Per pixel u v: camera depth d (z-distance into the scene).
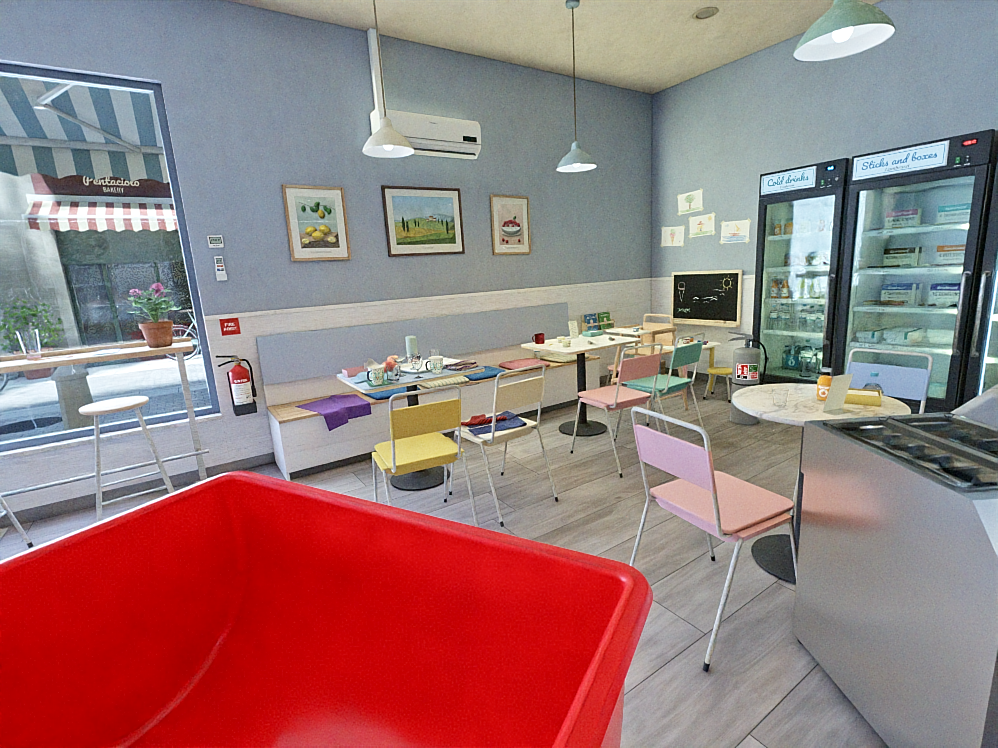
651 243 5.800
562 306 5.090
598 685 0.540
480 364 4.637
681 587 2.043
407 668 0.968
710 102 4.930
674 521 2.562
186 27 3.102
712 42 4.246
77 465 3.095
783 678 1.577
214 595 1.180
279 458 3.522
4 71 2.723
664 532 2.464
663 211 5.592
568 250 5.107
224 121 3.282
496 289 4.676
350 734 0.951
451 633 0.929
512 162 4.580
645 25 3.870
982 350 3.047
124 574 1.014
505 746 0.841
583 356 3.949
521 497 2.933
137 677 1.040
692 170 5.212
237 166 3.360
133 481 3.271
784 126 4.398
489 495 2.983
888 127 3.787
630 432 3.945
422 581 0.945
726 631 1.789
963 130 3.444
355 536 1.018
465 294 4.479
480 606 0.883
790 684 1.553
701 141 5.076
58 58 2.799
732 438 3.685
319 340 3.765
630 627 0.625
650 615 1.892
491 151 4.440
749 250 4.841
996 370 3.312
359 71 3.715
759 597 1.956
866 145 3.921
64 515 3.051
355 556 1.030
